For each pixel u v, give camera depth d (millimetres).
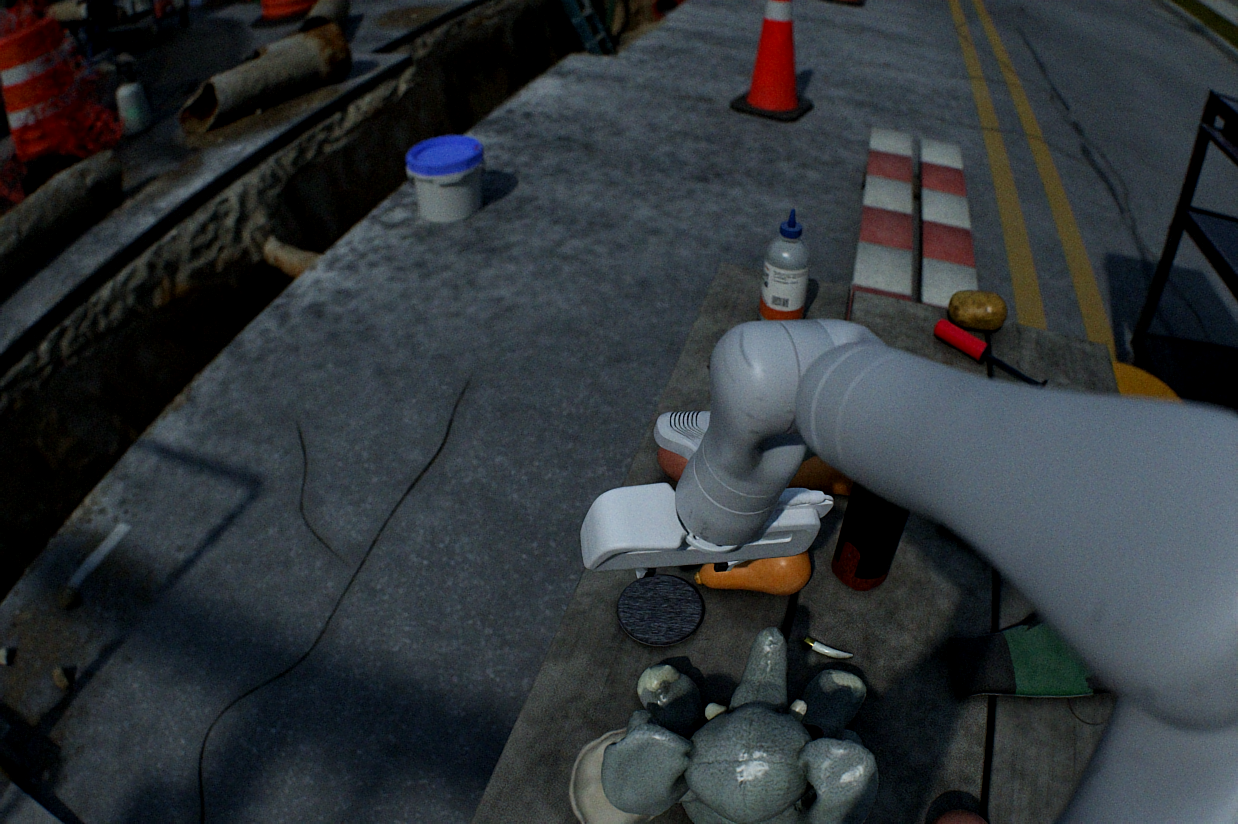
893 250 2706
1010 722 736
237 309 3899
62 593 1711
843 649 818
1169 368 2188
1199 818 189
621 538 631
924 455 307
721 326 1247
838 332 484
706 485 580
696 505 601
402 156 5215
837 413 384
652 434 1066
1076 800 234
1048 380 1156
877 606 858
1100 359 1200
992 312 1198
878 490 364
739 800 534
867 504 795
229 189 3788
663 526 641
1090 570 203
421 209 3191
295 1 6298
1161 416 205
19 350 2692
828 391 396
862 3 6407
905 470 321
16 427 2708
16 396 2678
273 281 4124
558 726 754
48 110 4085
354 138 4654
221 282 3746
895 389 350
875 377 370
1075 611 204
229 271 3746
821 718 712
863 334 465
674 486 997
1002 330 1253
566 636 834
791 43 3902
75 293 2950
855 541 833
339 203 4642
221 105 4151
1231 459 176
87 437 3079
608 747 571
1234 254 1813
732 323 1254
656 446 1049
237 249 3732
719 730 561
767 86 4023
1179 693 176
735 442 499
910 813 672
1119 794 218
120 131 4080
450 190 3083
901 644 819
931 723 745
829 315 1274
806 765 535
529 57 7584
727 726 560
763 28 3886
